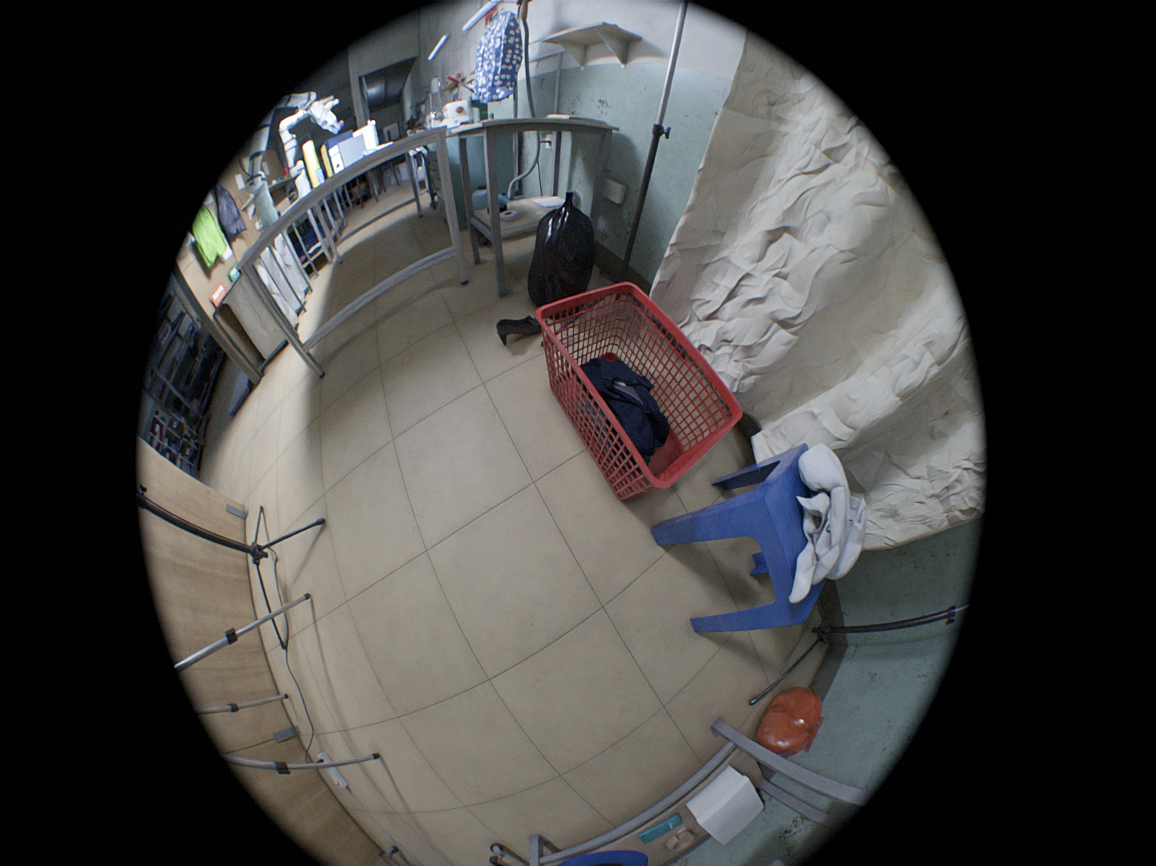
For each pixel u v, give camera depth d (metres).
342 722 0.393
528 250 1.238
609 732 0.523
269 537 0.571
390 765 0.374
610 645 0.624
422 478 0.746
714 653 0.612
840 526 0.233
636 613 0.659
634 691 0.574
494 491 0.752
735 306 0.511
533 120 0.390
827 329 0.298
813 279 0.254
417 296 1.058
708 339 0.660
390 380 0.866
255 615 0.413
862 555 0.412
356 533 0.659
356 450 0.755
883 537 0.236
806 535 0.327
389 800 0.285
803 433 0.430
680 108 0.279
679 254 0.538
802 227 0.212
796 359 0.418
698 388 0.955
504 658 0.592
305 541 0.611
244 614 0.333
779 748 0.305
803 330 0.347
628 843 0.233
